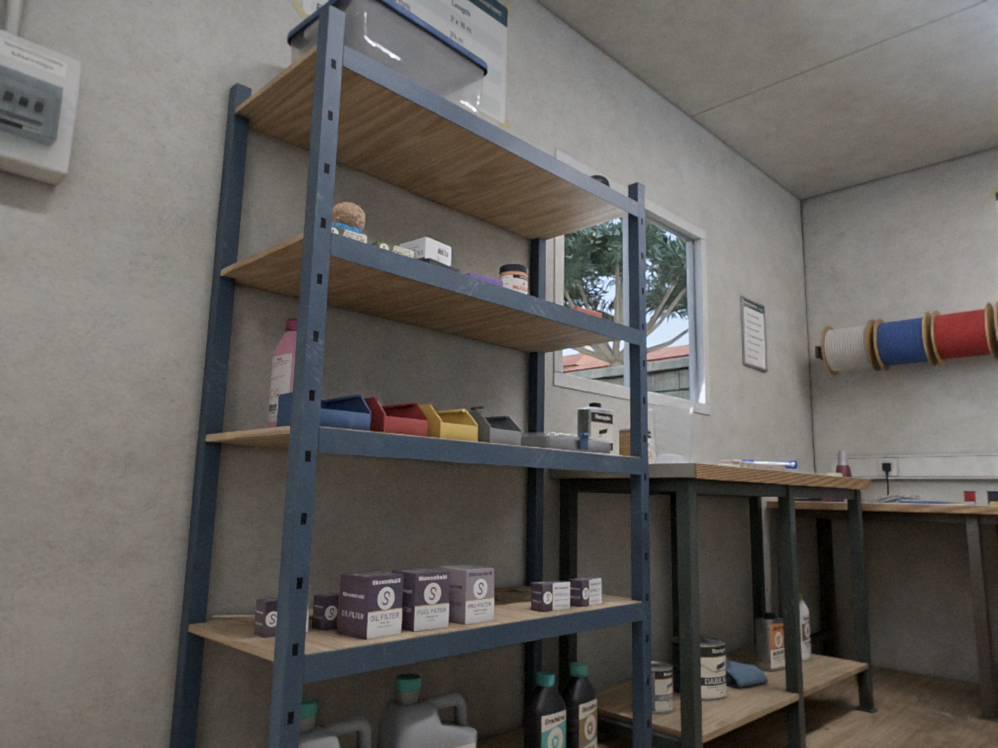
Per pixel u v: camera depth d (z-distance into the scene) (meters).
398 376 1.817
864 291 3.624
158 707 1.335
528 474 2.118
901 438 3.415
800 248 3.852
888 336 3.277
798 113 3.049
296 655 1.115
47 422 1.254
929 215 3.460
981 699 2.585
